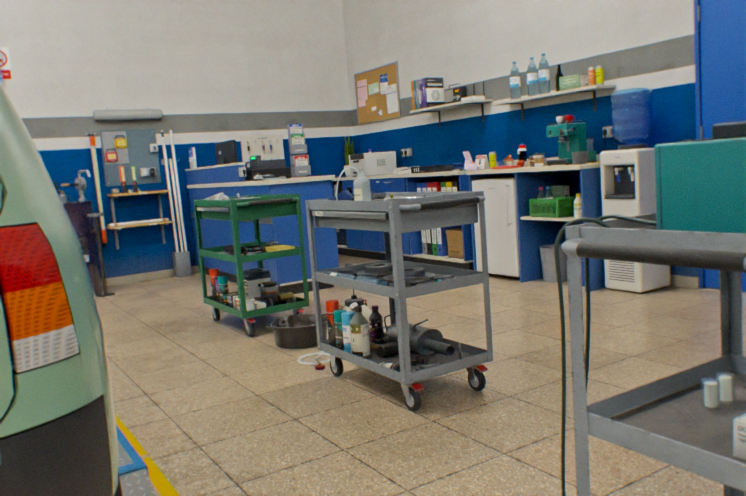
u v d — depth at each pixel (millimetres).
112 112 6731
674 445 1099
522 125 5859
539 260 5453
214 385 3298
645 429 1247
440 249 6477
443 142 6809
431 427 2570
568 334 3736
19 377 1169
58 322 1238
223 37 7375
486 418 2618
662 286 4718
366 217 2773
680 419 1280
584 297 4650
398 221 2613
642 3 4740
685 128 4584
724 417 1274
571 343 1255
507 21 5856
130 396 3225
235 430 2690
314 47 7958
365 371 3339
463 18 6328
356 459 2338
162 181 7119
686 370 1444
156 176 7079
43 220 1259
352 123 8258
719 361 1507
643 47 4776
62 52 6546
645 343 3455
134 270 7020
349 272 3265
